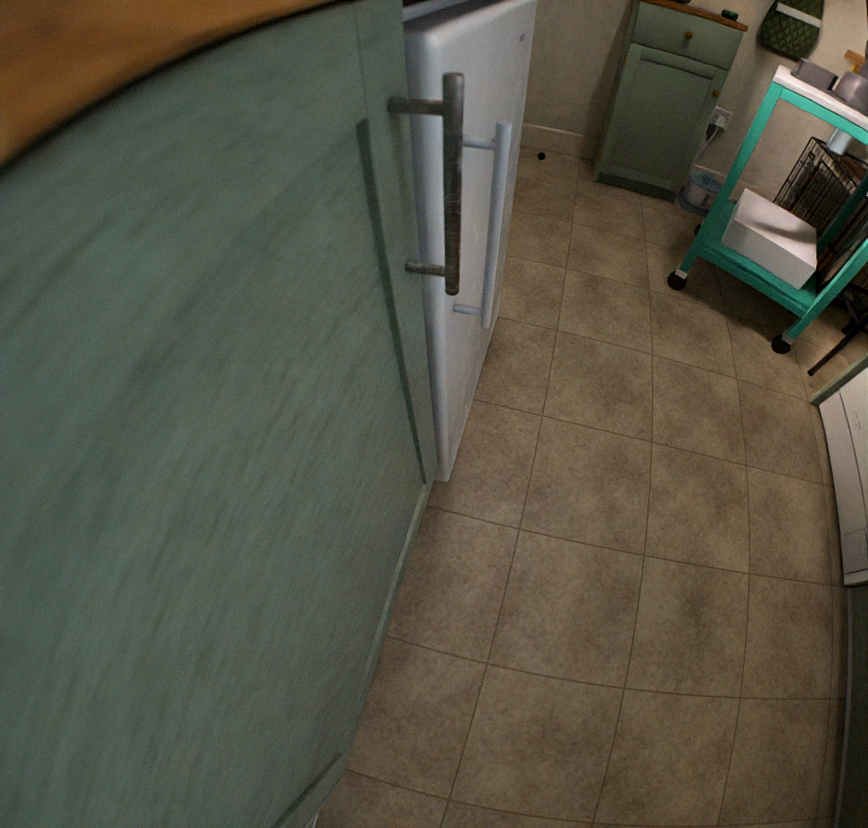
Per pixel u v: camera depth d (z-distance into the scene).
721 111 1.312
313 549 0.268
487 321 0.447
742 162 0.815
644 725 0.643
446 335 0.447
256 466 0.178
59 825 0.061
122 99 0.059
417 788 0.586
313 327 0.203
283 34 0.096
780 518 0.865
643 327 1.173
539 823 0.547
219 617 0.162
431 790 0.585
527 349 1.113
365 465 0.349
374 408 0.338
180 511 0.129
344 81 0.141
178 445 0.123
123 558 0.102
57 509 0.076
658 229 1.460
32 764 0.059
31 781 0.057
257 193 0.120
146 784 0.105
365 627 0.487
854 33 0.807
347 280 0.227
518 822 0.550
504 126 0.249
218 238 0.109
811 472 0.929
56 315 0.064
